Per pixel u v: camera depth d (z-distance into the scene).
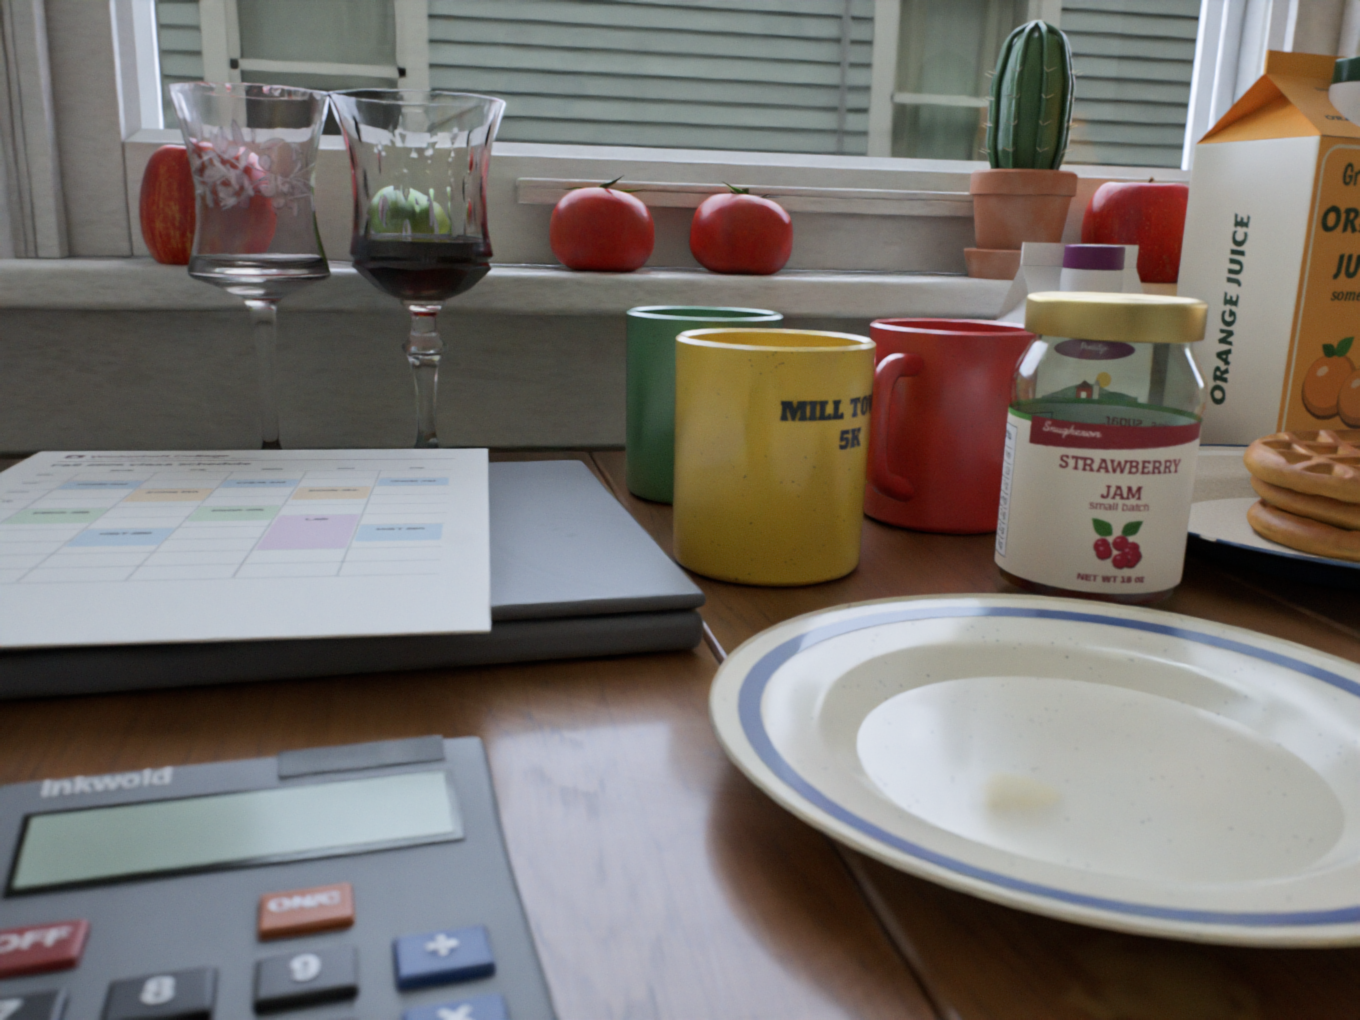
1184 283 0.733
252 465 0.554
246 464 0.556
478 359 0.743
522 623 0.374
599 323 0.752
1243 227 0.687
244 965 0.204
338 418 0.734
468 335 0.738
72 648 0.341
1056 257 0.688
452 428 0.750
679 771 0.310
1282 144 0.657
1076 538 0.431
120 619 0.342
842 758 0.294
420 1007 0.191
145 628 0.335
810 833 0.280
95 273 0.643
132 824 0.238
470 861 0.239
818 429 0.451
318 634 0.334
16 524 0.441
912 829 0.253
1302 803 0.289
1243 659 0.357
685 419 0.469
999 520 0.465
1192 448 0.430
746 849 0.272
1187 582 0.491
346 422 0.736
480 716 0.340
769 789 0.258
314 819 0.244
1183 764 0.309
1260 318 0.679
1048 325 0.429
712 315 0.645
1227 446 0.674
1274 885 0.237
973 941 0.239
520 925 0.218
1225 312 0.703
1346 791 0.293
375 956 0.208
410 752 0.266
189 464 0.552
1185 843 0.268
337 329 0.721
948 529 0.552
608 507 0.496
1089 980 0.228
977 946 0.237
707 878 0.259
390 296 0.676
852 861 0.269
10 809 0.239
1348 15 0.839
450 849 0.242
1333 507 0.515
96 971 0.201
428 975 0.200
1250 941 0.208
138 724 0.329
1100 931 0.244
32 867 0.225
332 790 0.252
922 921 0.246
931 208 0.801
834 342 0.505
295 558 0.407
